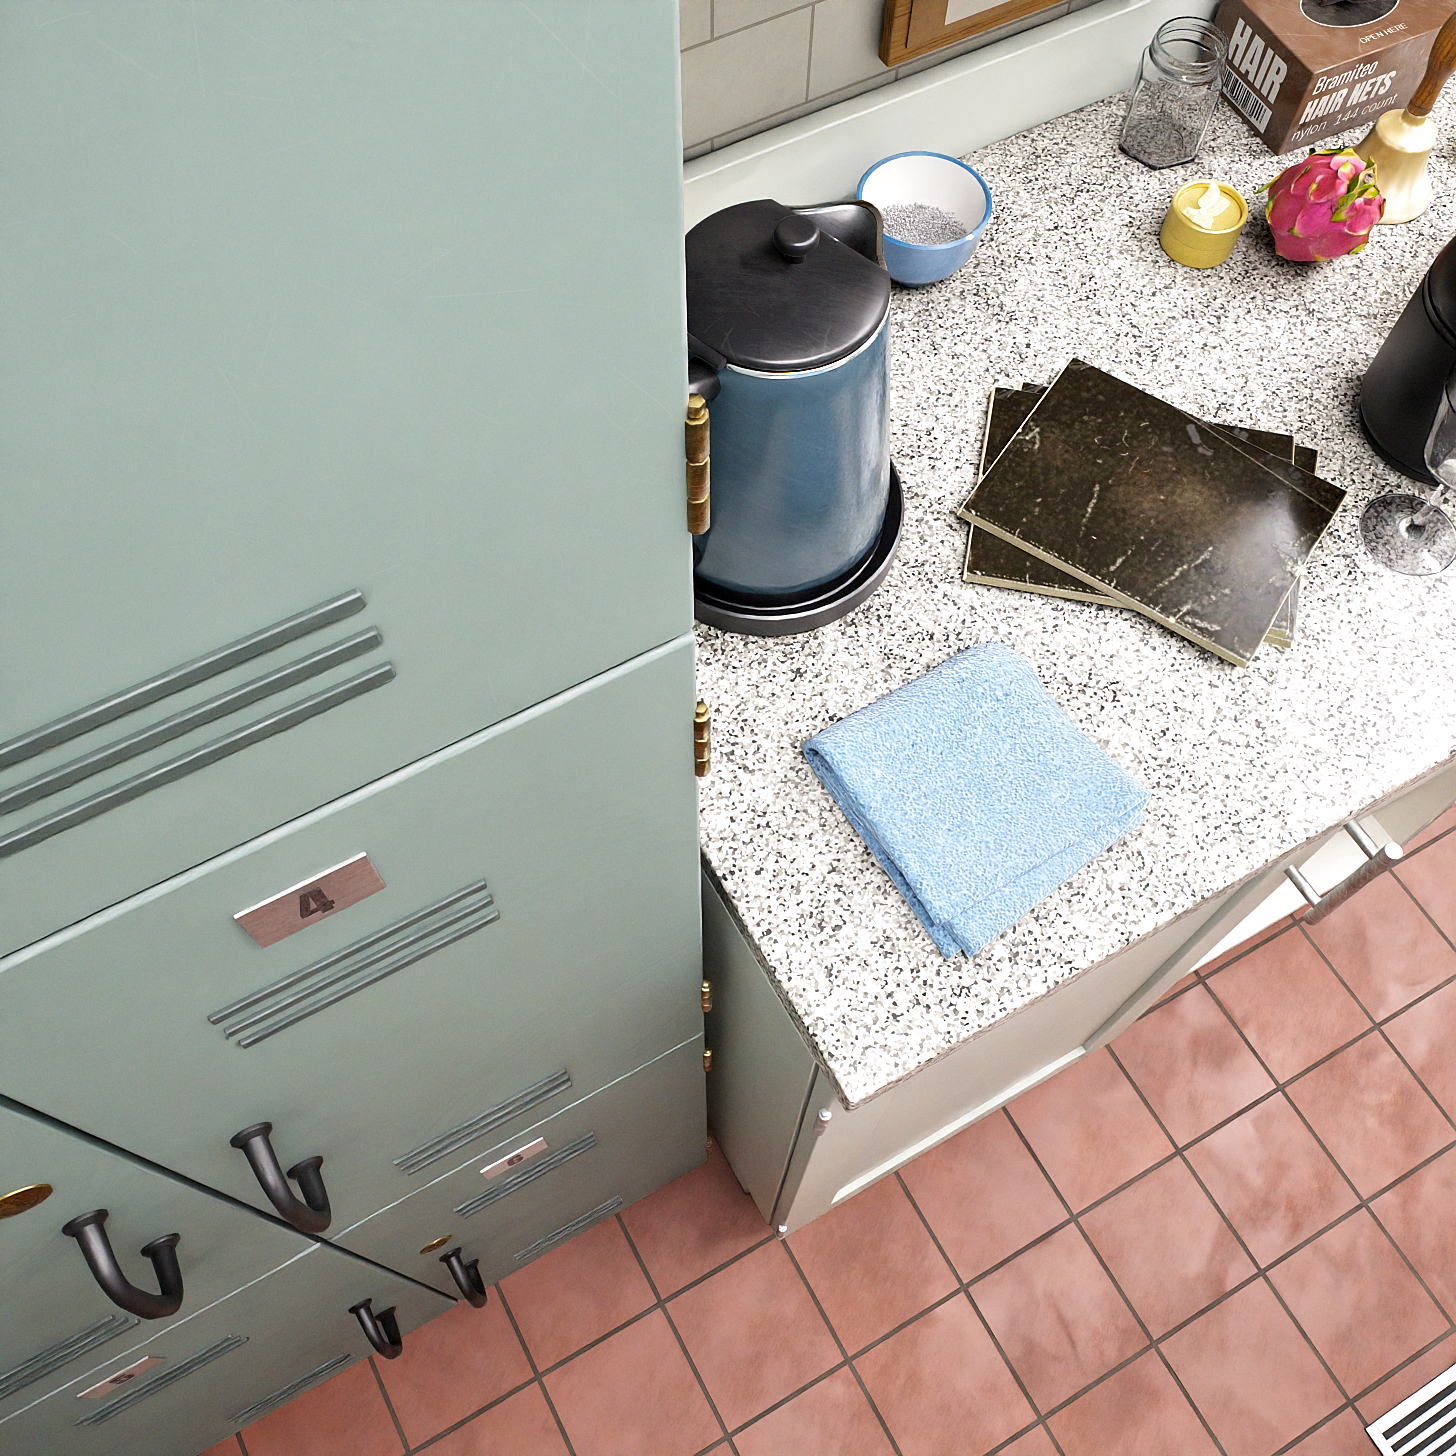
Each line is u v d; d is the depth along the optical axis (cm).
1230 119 109.1
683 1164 145.0
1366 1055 166.5
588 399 35.5
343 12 23.7
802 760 83.6
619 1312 152.6
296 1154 74.6
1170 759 83.9
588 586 42.8
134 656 34.6
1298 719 85.3
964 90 100.8
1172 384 97.0
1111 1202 158.5
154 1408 109.4
